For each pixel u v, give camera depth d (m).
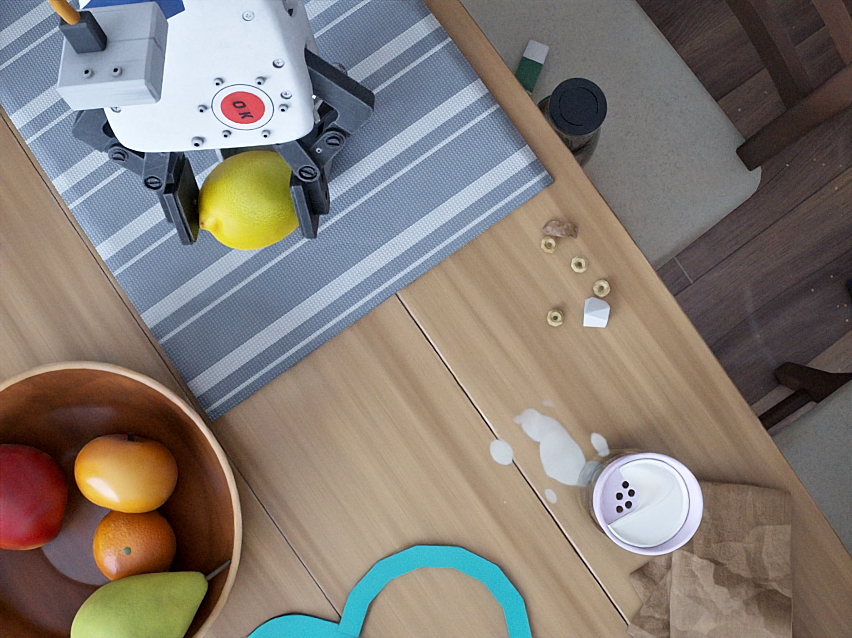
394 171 0.847
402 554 0.826
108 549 0.776
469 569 0.826
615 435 0.836
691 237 1.139
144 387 0.784
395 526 0.832
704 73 1.616
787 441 1.120
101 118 0.551
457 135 0.848
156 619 0.737
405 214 0.844
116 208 0.845
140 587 0.746
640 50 1.138
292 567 0.830
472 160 0.847
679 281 1.596
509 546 0.830
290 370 0.840
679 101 1.134
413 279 0.841
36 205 0.849
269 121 0.527
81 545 0.823
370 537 0.831
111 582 0.760
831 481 1.104
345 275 0.841
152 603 0.739
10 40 0.854
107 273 0.845
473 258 0.845
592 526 0.831
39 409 0.810
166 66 0.501
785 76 0.997
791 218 1.601
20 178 0.851
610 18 1.140
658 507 0.729
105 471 0.754
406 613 0.827
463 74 0.850
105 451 0.761
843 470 1.105
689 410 0.837
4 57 0.853
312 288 0.841
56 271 0.846
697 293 1.594
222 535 0.789
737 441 0.835
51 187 0.850
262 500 0.833
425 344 0.841
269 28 0.488
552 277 0.844
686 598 0.802
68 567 0.821
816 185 1.604
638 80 1.133
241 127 0.530
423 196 0.845
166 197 0.576
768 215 1.602
